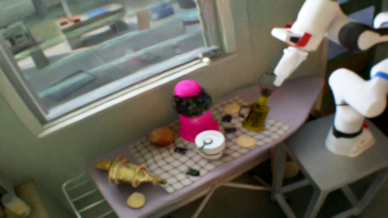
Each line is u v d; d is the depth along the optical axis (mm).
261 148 1121
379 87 894
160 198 1005
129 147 1229
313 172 1110
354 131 1059
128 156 1190
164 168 1113
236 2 1178
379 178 1248
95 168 1160
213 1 1147
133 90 1184
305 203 1750
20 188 1101
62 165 1211
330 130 1259
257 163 2061
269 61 1503
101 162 1138
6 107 932
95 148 1254
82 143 1202
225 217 1776
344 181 1045
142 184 1030
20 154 1066
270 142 1137
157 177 1022
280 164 1461
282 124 1202
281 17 1362
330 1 698
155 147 1208
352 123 1026
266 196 1853
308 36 745
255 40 1364
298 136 1278
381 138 1171
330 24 757
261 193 1879
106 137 1251
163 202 990
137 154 1191
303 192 1822
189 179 1055
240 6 1201
